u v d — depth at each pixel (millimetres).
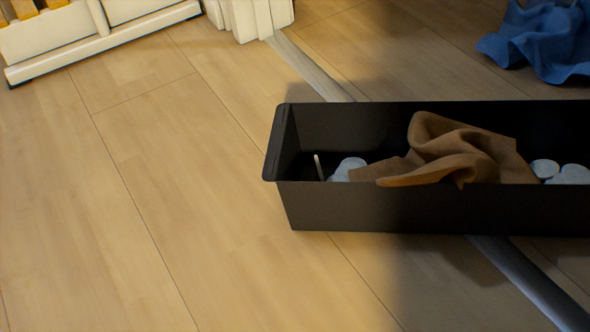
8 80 1061
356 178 789
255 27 1080
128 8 1116
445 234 742
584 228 699
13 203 866
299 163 830
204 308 706
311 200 717
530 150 798
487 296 676
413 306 677
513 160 724
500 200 678
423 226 731
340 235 759
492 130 784
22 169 915
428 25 1064
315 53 1042
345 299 694
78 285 750
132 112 984
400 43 1035
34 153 939
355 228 750
